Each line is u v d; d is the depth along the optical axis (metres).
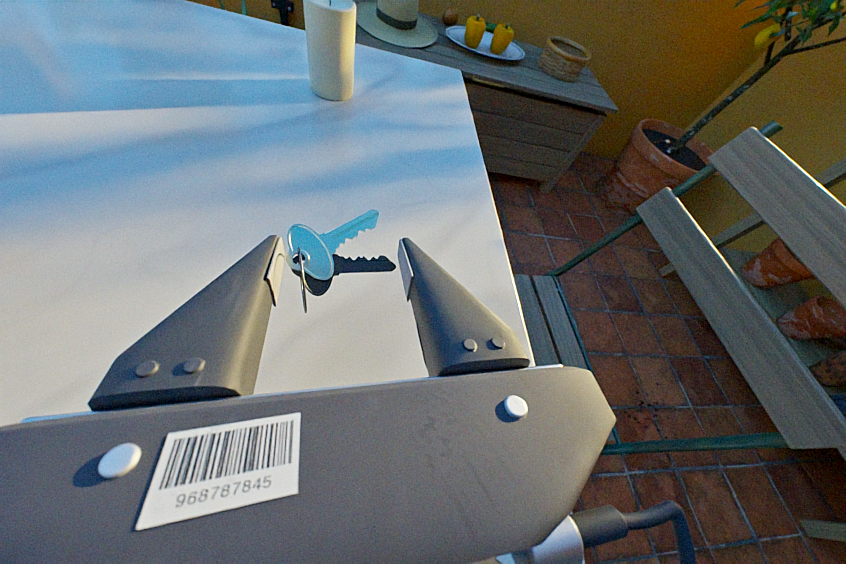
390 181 0.296
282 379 0.181
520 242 1.393
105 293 0.183
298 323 0.201
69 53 0.286
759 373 0.372
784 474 1.075
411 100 0.387
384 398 0.070
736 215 1.603
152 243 0.207
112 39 0.312
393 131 0.342
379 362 0.200
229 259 0.214
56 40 0.291
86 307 0.177
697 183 0.472
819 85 1.344
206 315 0.087
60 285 0.180
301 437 0.061
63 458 0.053
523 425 0.071
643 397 1.107
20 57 0.269
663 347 1.258
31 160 0.218
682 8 1.370
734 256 1.349
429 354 0.098
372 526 0.052
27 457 0.053
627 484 0.929
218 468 0.055
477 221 0.295
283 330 0.196
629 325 1.278
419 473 0.060
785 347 0.356
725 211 1.652
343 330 0.206
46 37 0.290
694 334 1.341
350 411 0.067
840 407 0.959
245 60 0.348
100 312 0.177
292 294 0.211
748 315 0.388
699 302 0.436
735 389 1.230
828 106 1.313
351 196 0.273
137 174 0.233
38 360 0.159
